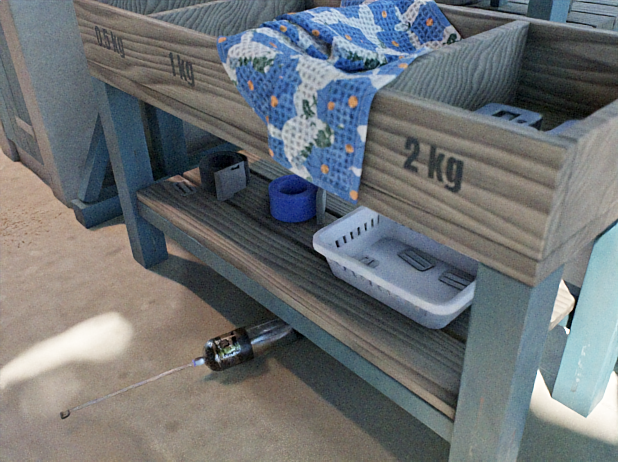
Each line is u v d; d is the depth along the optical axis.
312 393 0.999
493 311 0.586
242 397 0.997
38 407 0.997
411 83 0.669
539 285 0.545
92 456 0.911
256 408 0.976
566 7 1.140
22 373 1.065
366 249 0.996
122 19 0.939
